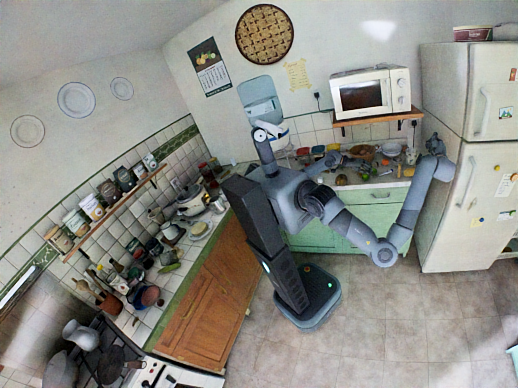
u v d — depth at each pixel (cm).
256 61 127.2
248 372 112.7
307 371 102.6
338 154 101.3
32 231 65.3
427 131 101.7
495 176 59.3
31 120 63.8
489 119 48.8
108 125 108.5
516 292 70.4
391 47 92.4
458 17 61.4
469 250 89.4
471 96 49.0
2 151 52.4
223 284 124.4
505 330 60.2
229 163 205.6
